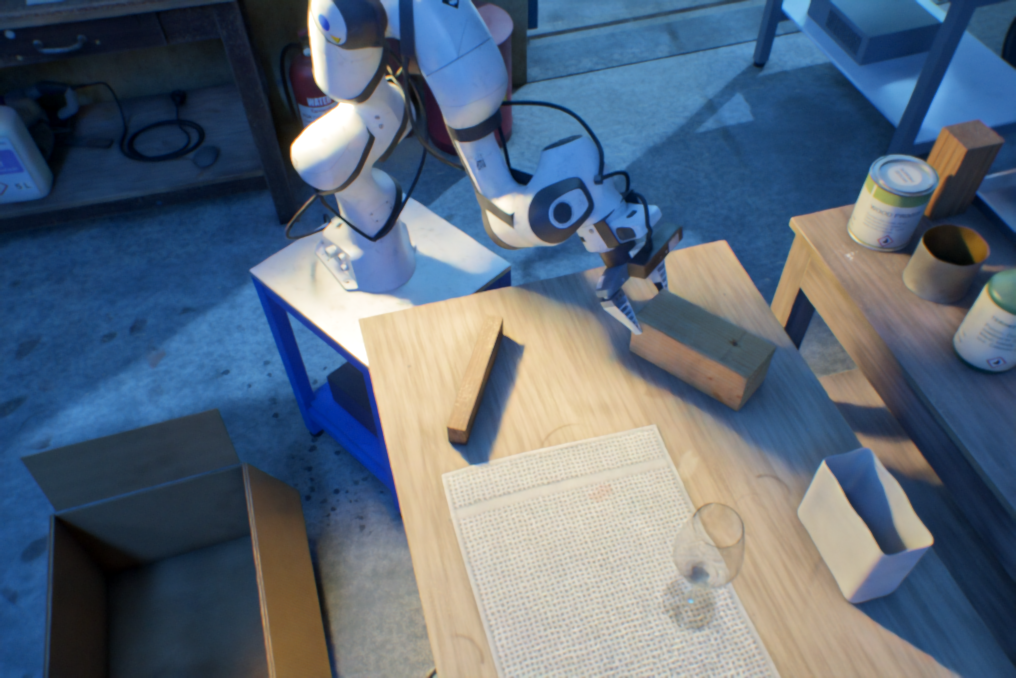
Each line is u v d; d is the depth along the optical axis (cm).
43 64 273.4
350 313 169.1
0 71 271.8
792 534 122.3
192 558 201.8
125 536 190.1
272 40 286.4
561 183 125.7
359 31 117.1
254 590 196.4
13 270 264.8
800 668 110.4
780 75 325.2
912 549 104.7
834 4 292.3
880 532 116.0
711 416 135.5
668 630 113.3
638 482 127.6
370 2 115.1
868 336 147.1
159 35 220.5
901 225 149.4
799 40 339.9
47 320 251.4
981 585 172.6
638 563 119.3
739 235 270.0
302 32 260.9
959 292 144.5
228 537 203.2
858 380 205.4
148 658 187.2
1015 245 154.5
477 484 127.8
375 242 164.4
